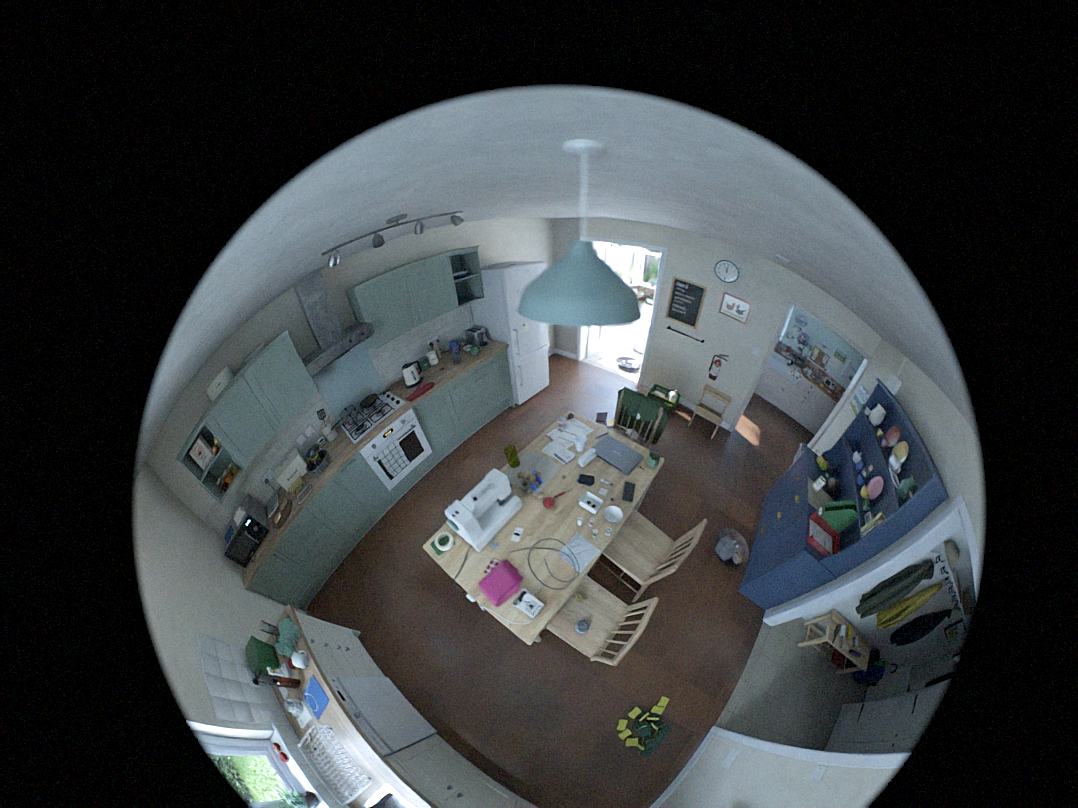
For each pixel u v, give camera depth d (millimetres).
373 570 2129
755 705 1443
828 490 1456
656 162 182
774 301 1482
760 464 2809
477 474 2686
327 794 386
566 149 160
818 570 1207
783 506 1859
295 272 444
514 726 1520
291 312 850
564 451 1824
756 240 661
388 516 2435
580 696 1652
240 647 640
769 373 3254
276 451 1380
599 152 163
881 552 720
